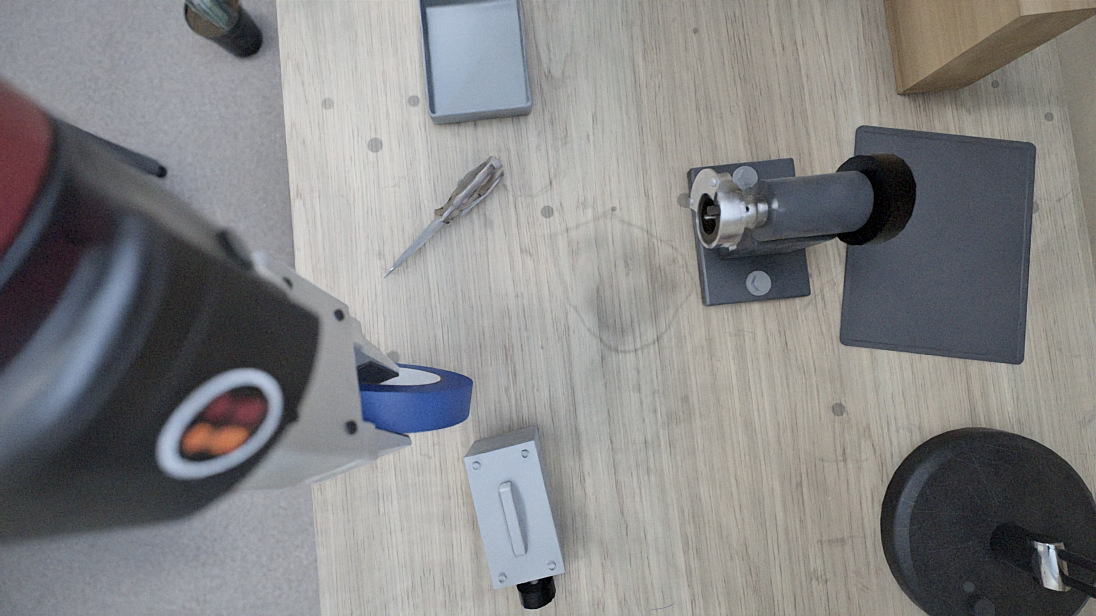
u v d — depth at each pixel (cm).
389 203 36.2
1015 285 35.1
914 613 34.2
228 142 129.1
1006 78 36.1
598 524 34.8
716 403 35.1
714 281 34.4
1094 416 34.7
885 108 36.1
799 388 35.1
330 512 35.0
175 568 123.3
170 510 8.9
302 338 10.5
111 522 8.0
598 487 34.9
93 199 7.5
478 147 36.4
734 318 35.4
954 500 32.6
